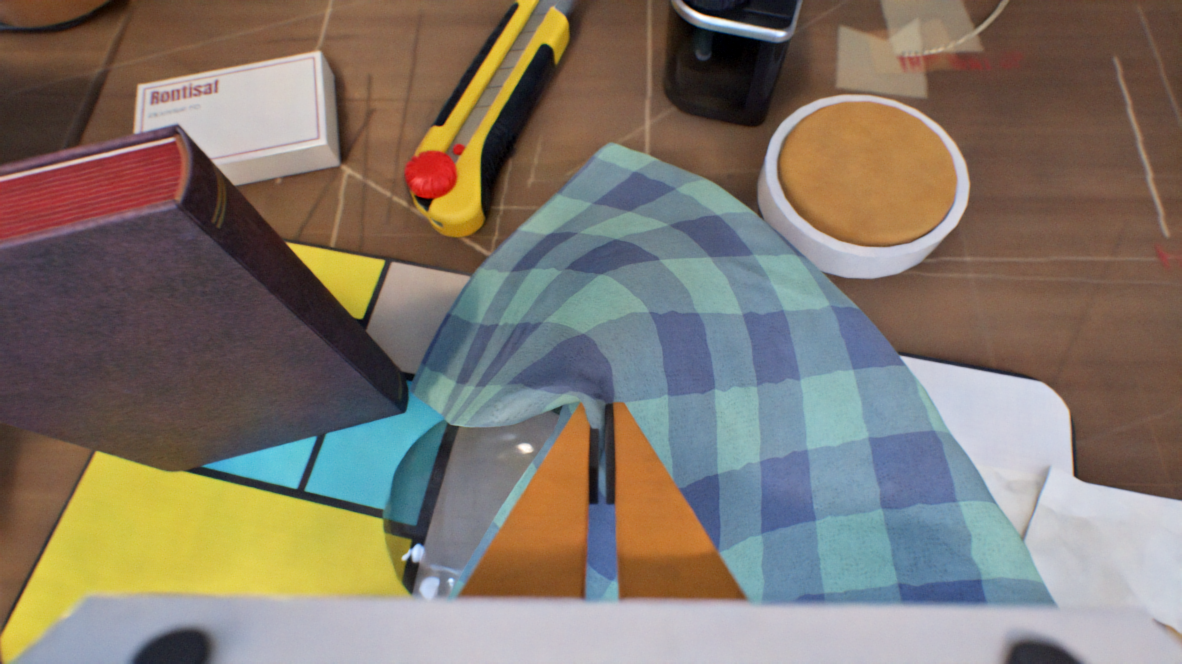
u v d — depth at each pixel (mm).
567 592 92
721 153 333
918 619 59
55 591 262
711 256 248
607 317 185
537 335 195
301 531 267
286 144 325
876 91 344
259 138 327
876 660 55
